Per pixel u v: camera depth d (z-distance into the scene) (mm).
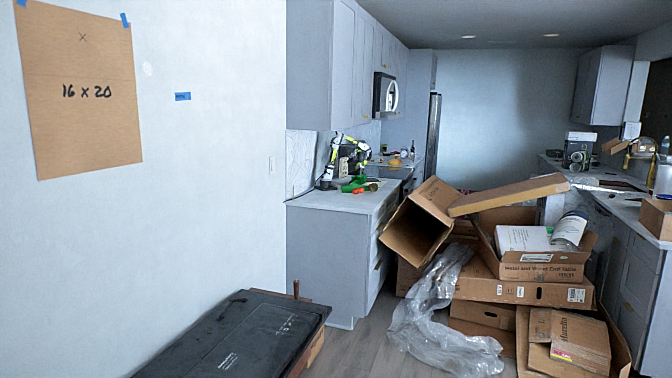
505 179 6283
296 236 2876
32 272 1184
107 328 1464
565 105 5816
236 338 1752
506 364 2540
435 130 5586
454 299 3039
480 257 3155
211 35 1878
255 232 2467
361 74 3243
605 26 4114
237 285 2321
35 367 1219
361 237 2713
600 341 2498
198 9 1774
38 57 1141
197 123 1842
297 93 2663
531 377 2408
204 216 1959
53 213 1228
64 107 1227
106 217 1415
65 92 1226
